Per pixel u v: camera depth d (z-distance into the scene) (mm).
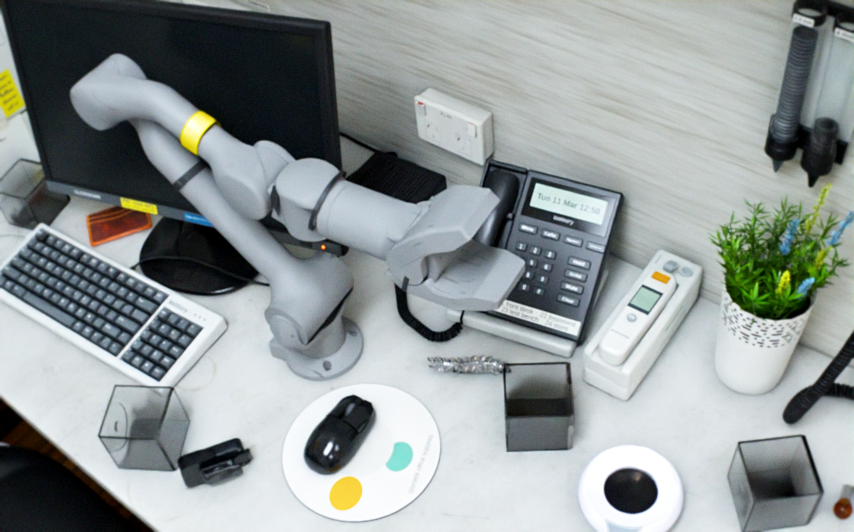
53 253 1388
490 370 1214
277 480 1140
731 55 1001
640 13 1041
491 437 1160
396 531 1084
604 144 1213
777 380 1155
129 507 1136
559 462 1129
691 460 1116
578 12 1097
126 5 1141
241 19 1094
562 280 1228
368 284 1341
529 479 1117
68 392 1250
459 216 898
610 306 1282
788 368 1192
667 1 1008
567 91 1193
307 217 1013
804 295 1048
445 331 1256
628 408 1172
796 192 1065
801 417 1089
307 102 1134
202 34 1129
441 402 1199
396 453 1150
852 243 1059
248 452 1139
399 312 1288
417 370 1235
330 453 1124
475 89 1299
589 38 1112
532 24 1155
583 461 1127
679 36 1028
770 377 1135
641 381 1197
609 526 1025
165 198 1320
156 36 1156
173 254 1387
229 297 1344
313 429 1151
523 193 1256
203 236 1407
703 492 1087
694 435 1139
